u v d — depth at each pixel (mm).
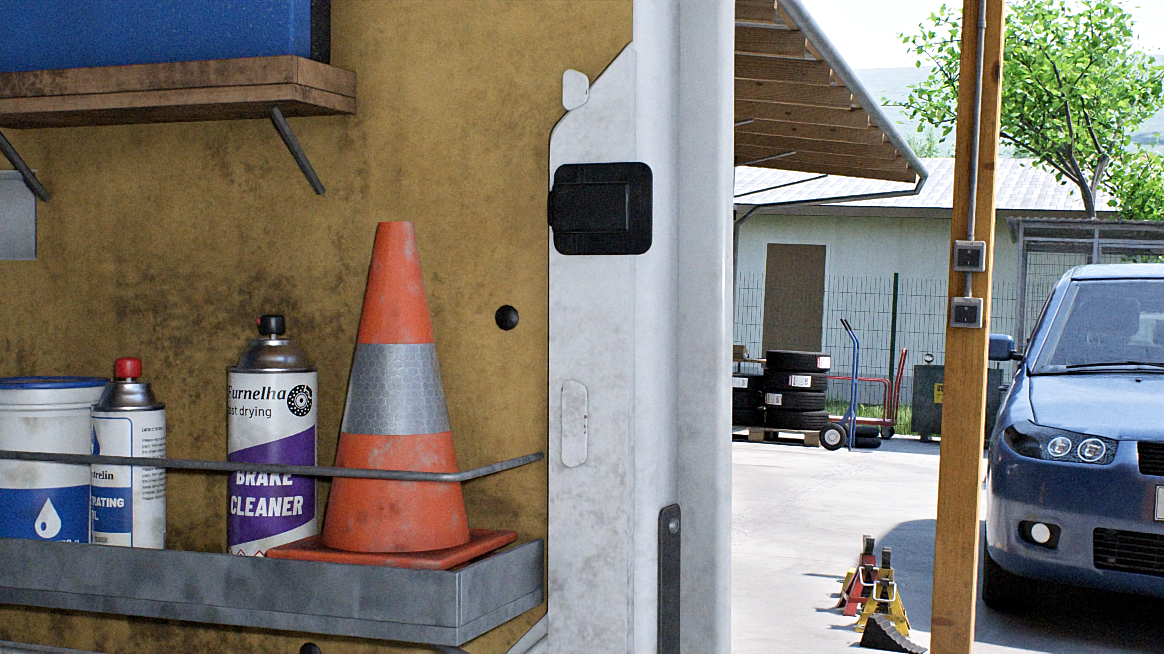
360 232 1127
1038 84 18616
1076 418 5316
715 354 1115
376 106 1121
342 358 1135
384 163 1119
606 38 1055
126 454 1071
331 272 1137
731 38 1109
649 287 1060
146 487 1078
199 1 1092
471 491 1098
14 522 1112
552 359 1063
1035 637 5160
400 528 992
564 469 1061
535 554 1063
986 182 3707
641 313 1058
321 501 1143
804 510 8656
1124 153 20574
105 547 1037
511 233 1083
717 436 1115
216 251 1173
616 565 1048
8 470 1110
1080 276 6556
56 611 1234
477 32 1090
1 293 1248
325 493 1142
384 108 1118
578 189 1030
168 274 1189
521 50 1078
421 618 951
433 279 1106
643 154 1056
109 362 1211
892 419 15472
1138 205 20063
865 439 14040
